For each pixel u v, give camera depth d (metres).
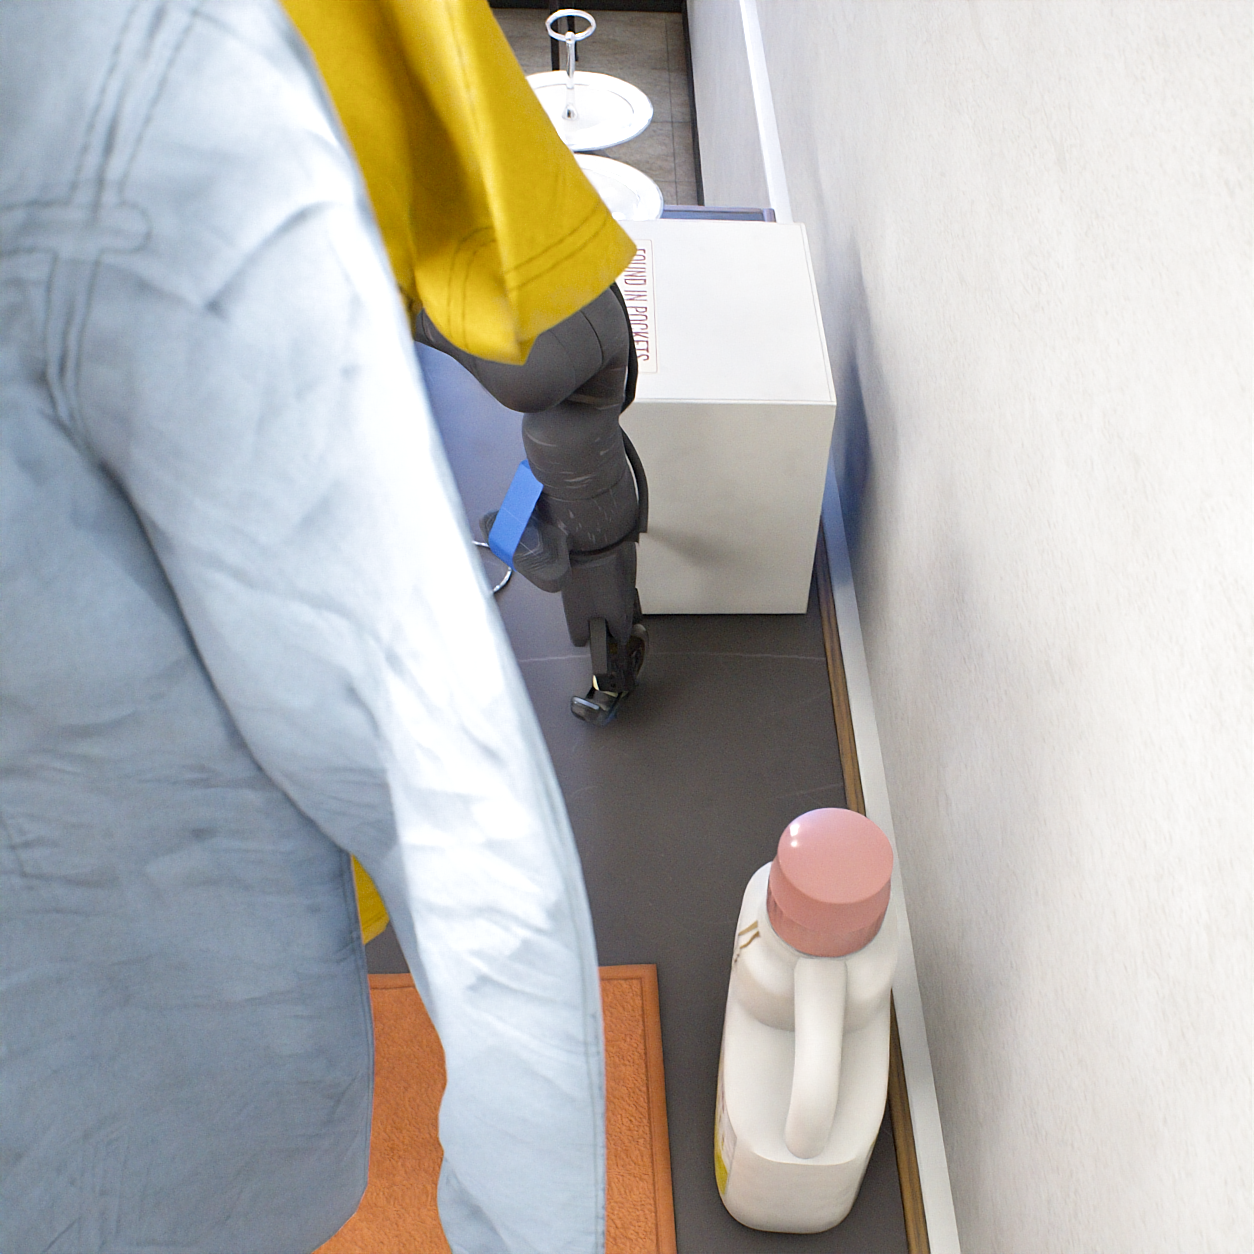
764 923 0.888
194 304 0.270
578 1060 0.394
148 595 0.337
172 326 0.274
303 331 0.271
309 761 0.379
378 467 0.287
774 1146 0.881
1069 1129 0.754
